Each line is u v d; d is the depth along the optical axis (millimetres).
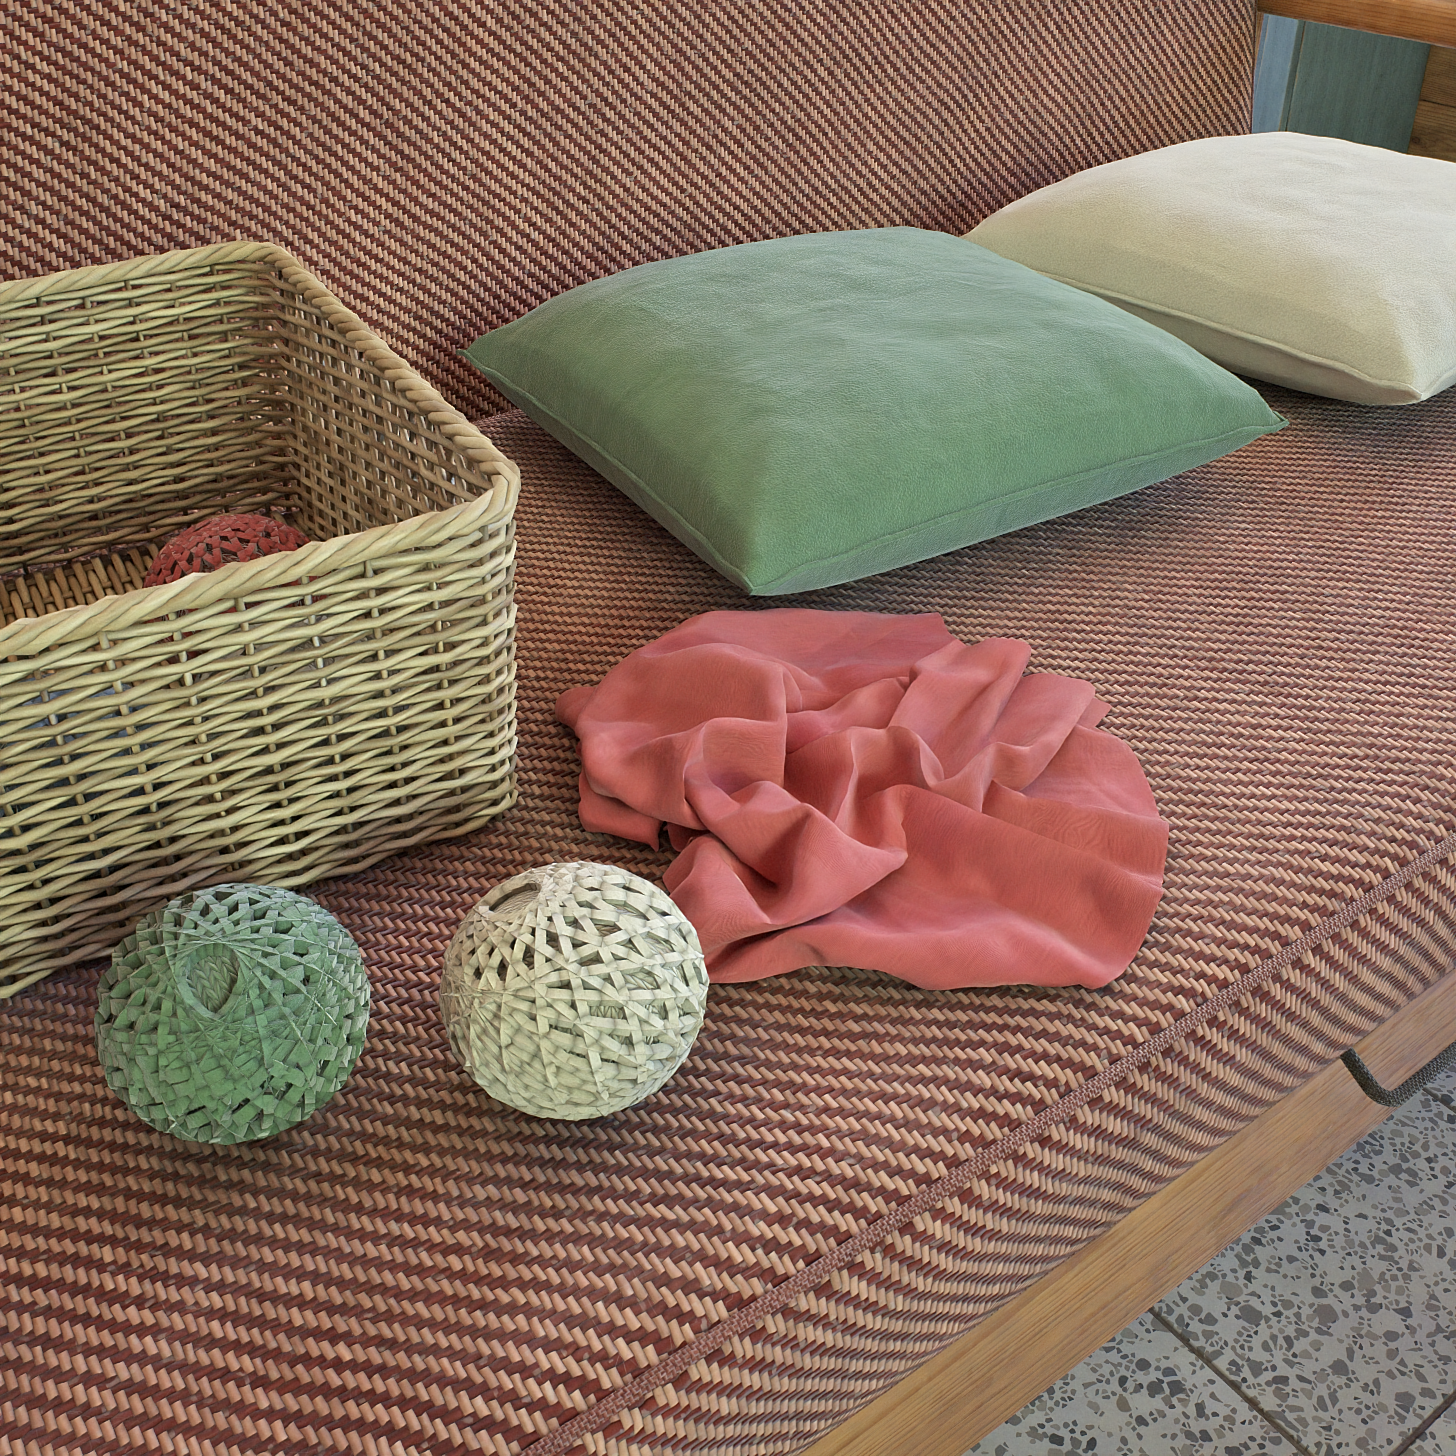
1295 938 592
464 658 579
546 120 1017
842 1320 483
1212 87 1384
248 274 817
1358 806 645
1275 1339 910
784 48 1105
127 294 791
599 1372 441
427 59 955
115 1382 433
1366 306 918
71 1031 549
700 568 828
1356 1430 859
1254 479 909
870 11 1138
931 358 789
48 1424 422
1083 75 1286
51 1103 521
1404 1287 937
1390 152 1119
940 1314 522
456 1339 444
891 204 1213
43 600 802
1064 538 850
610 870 511
